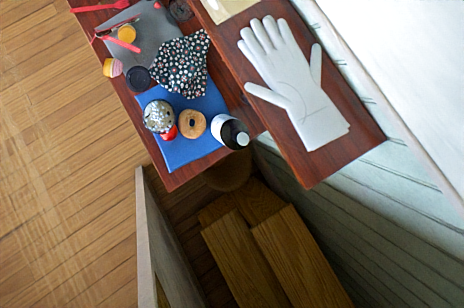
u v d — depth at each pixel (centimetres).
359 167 89.8
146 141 112.4
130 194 193.2
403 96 61.1
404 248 91.8
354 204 105.4
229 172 183.4
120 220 190.7
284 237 148.9
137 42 118.7
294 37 75.1
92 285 184.9
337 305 144.8
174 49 117.5
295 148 70.6
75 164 195.9
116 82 116.0
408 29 52.4
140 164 196.3
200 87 115.6
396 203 83.0
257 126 113.8
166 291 99.0
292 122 70.5
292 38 73.3
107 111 201.7
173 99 115.0
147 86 107.8
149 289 86.4
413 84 57.5
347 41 66.6
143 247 106.7
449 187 62.4
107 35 118.3
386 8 54.0
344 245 135.0
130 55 117.7
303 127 70.0
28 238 188.7
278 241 148.5
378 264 113.9
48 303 183.3
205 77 114.2
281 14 76.1
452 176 61.4
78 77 205.4
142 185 161.0
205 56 116.5
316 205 141.5
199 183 194.8
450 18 45.8
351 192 102.7
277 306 164.4
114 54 117.7
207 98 115.2
